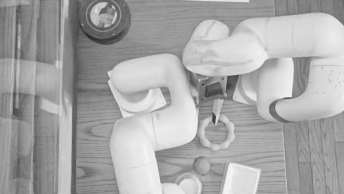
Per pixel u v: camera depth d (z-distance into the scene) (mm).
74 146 1324
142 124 857
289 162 2013
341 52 821
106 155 1273
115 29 1278
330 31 774
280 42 811
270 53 837
